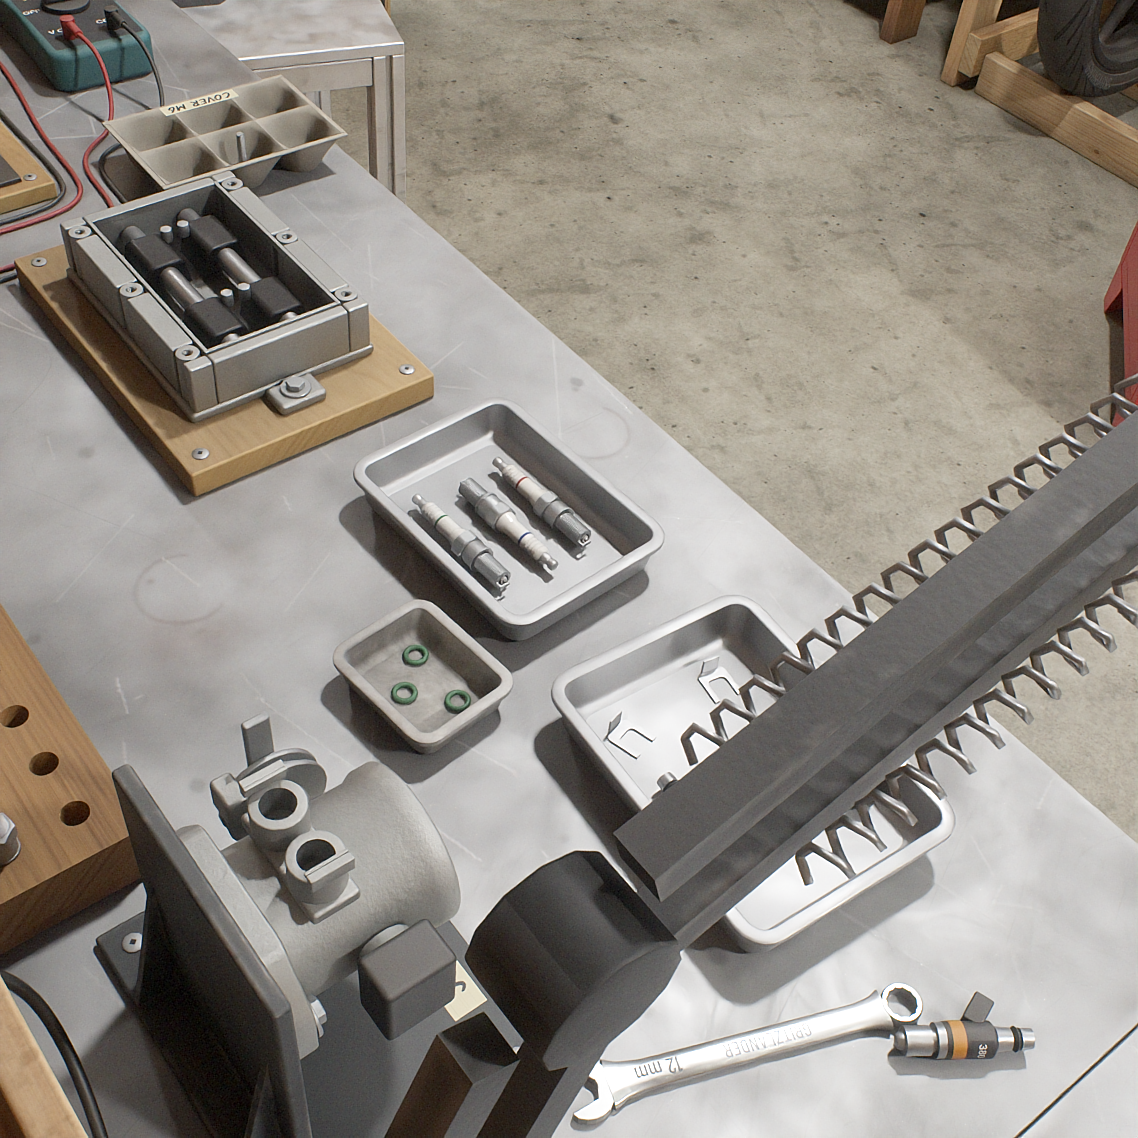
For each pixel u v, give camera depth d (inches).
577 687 28.54
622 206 105.70
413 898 21.20
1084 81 112.31
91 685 28.67
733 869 7.48
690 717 29.11
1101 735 75.02
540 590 31.16
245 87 42.73
